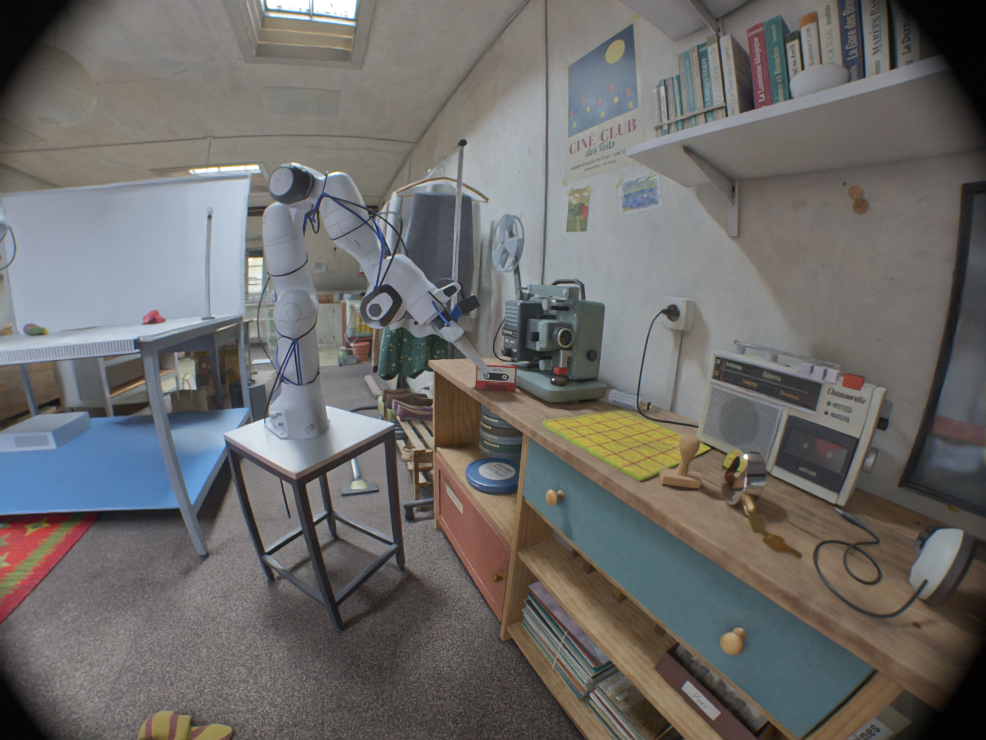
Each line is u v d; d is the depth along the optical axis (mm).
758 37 292
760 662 220
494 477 1022
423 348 1628
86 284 1290
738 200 515
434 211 1332
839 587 188
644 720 425
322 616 849
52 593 547
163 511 1122
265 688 561
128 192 1286
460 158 1133
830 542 247
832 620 162
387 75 1622
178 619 664
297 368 776
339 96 1797
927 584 137
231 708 481
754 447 442
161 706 420
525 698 643
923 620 129
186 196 1488
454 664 748
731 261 567
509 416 700
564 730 546
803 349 448
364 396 3173
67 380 1605
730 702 284
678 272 698
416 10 1059
